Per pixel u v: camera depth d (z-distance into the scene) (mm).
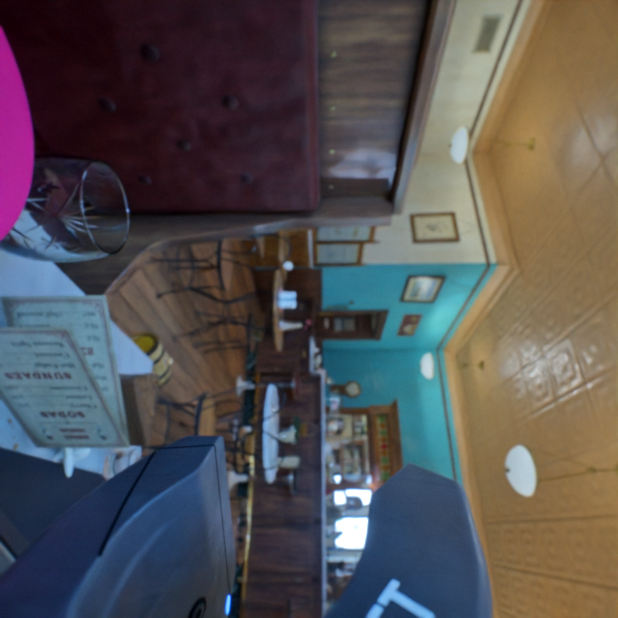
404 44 633
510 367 6018
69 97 651
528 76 5469
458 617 68
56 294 488
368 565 78
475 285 6458
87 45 581
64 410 410
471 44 5460
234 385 4939
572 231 4516
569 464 4589
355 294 6747
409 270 6118
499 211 6285
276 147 733
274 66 605
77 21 553
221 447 135
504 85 5912
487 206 6456
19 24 557
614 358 3873
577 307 4428
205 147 734
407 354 8719
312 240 5512
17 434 424
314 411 5462
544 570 5131
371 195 918
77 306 402
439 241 6172
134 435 581
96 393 393
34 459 445
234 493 4903
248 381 5641
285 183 808
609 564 3947
